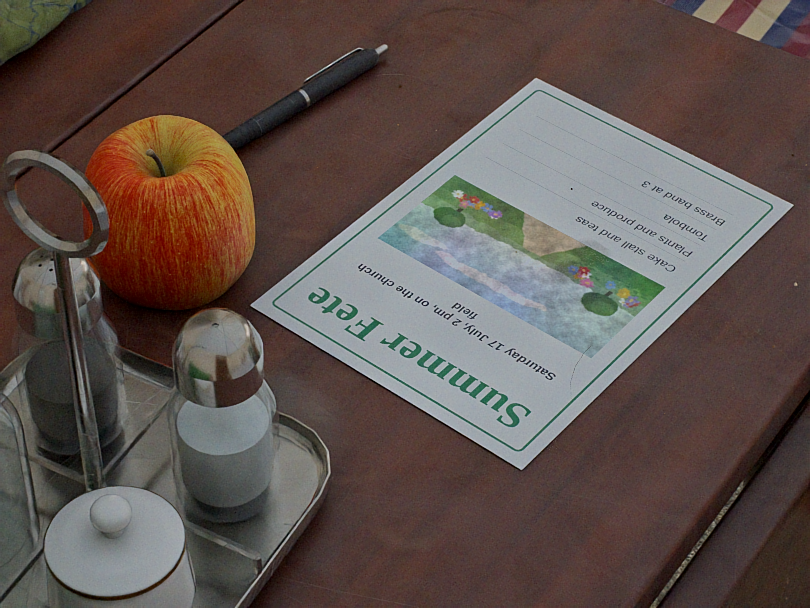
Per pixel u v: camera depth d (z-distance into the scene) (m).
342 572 0.763
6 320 0.859
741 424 0.821
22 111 0.962
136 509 0.710
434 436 0.814
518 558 0.769
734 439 0.815
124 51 0.997
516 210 0.913
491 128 0.955
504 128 0.956
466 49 1.001
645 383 0.837
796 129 0.959
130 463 0.790
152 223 0.820
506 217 0.910
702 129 0.958
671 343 0.854
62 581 0.692
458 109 0.967
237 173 0.842
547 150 0.944
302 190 0.923
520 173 0.932
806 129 0.959
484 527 0.780
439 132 0.954
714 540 0.806
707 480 0.799
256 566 0.737
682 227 0.906
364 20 1.018
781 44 2.224
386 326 0.858
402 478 0.798
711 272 0.885
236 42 1.003
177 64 0.990
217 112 0.963
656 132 0.956
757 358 0.848
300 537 0.775
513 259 0.890
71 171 0.643
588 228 0.905
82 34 1.007
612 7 1.028
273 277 0.881
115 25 1.013
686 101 0.973
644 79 0.985
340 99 0.971
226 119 0.959
